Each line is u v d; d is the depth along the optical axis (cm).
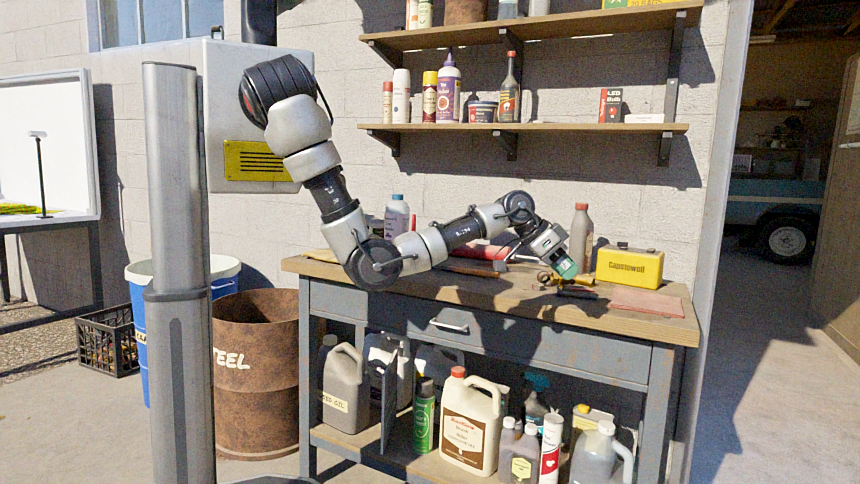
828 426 217.2
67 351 268.2
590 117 154.9
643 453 108.9
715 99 138.3
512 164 168.8
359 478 169.5
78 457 175.0
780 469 184.1
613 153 152.9
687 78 140.9
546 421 128.9
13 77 301.1
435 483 137.7
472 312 125.3
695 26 135.9
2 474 164.5
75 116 277.8
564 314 109.6
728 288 469.0
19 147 316.5
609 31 144.2
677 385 152.3
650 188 149.1
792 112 849.3
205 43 76.5
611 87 150.8
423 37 159.6
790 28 838.7
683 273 147.6
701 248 143.8
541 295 119.0
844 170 344.3
